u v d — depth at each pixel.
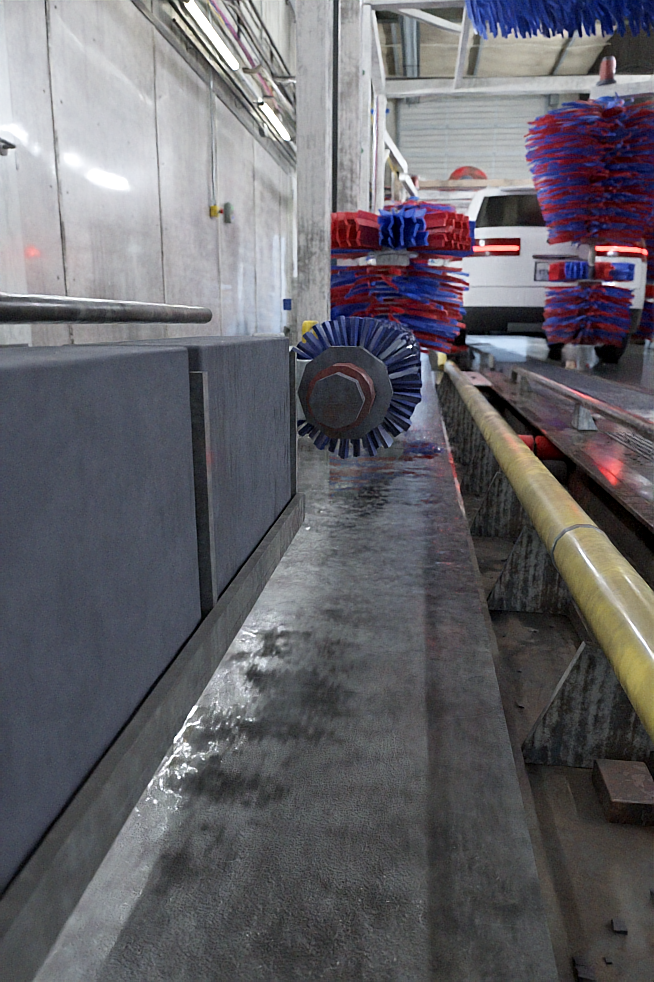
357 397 0.722
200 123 4.639
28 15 2.555
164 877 0.378
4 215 2.416
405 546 0.959
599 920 0.387
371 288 2.566
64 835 0.215
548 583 0.805
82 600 0.244
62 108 2.857
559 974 0.320
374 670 0.614
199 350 0.369
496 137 16.467
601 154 4.554
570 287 5.011
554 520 0.674
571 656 0.709
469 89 5.899
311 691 0.578
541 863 0.390
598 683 0.506
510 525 1.103
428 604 0.761
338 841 0.408
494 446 1.155
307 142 1.960
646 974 0.351
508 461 0.992
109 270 3.389
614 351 6.223
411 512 1.133
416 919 0.352
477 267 5.644
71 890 0.216
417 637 0.680
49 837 0.214
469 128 16.502
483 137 16.510
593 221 4.676
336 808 0.436
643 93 4.620
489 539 1.098
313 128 1.948
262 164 6.470
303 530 1.031
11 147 2.362
